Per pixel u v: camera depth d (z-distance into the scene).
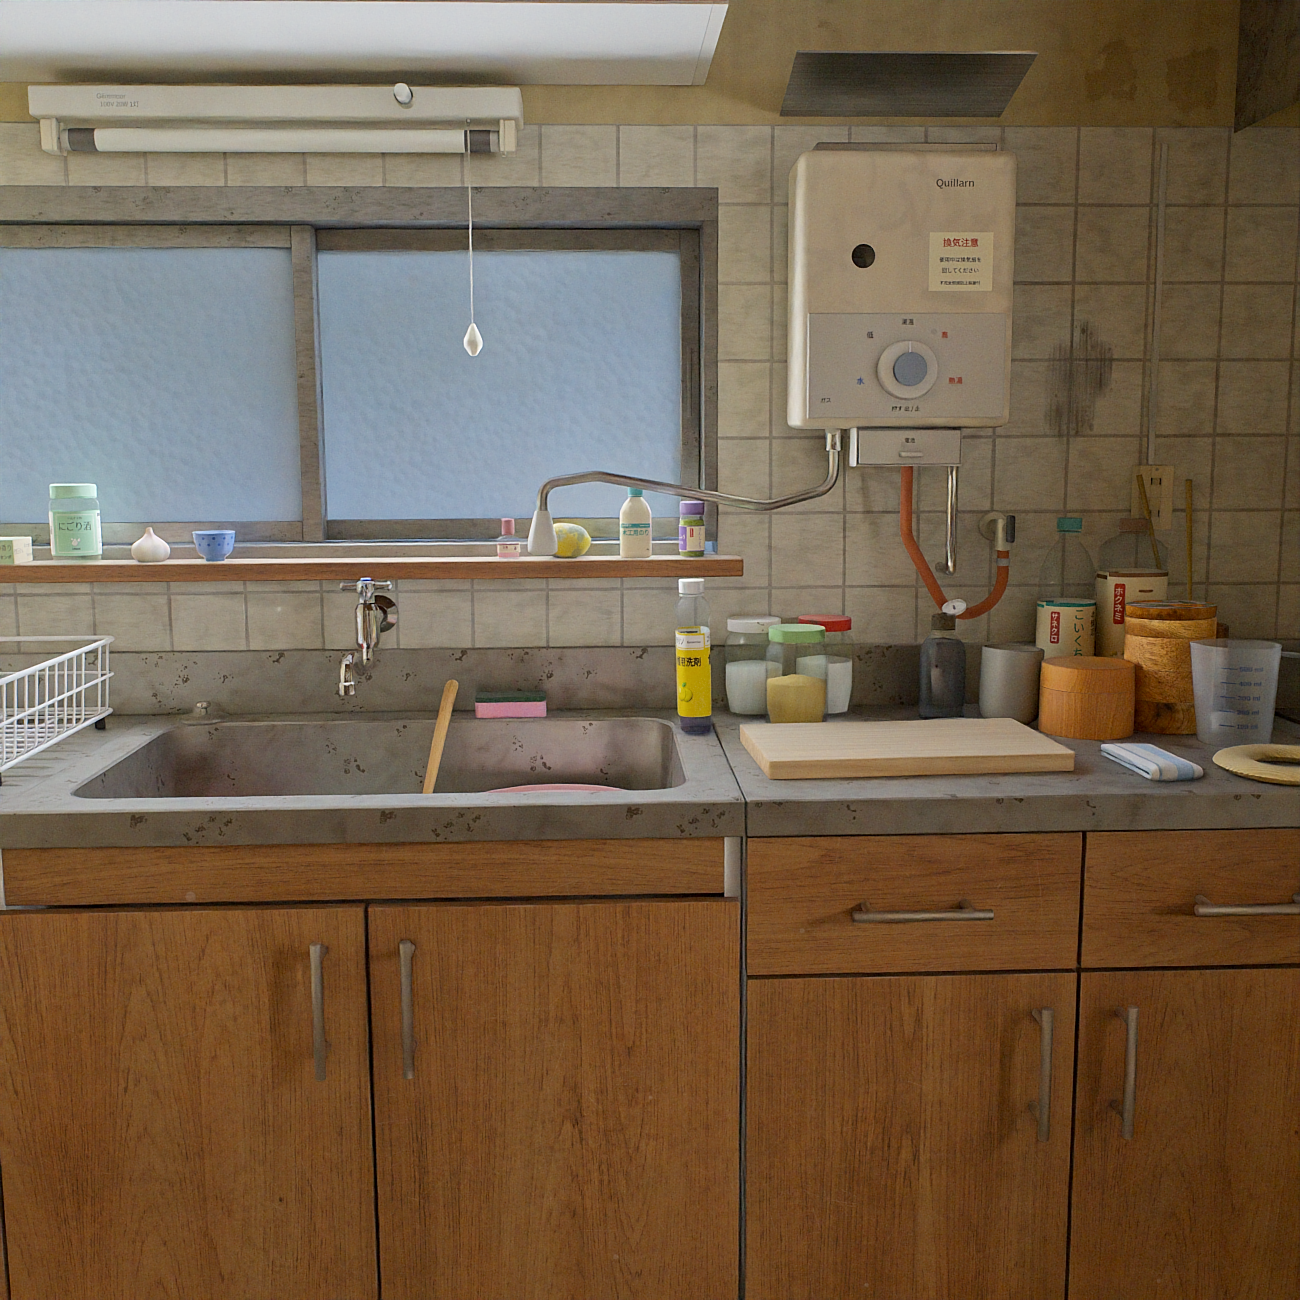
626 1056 1.496
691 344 1.971
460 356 1.971
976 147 1.789
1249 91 1.861
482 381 1.977
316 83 1.850
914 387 1.790
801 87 1.802
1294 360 1.956
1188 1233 1.552
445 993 1.477
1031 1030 1.511
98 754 1.688
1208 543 1.987
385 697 1.949
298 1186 1.501
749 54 1.868
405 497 1.995
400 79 1.829
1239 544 1.989
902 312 1.795
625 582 1.960
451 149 1.815
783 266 1.909
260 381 1.931
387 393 1.974
